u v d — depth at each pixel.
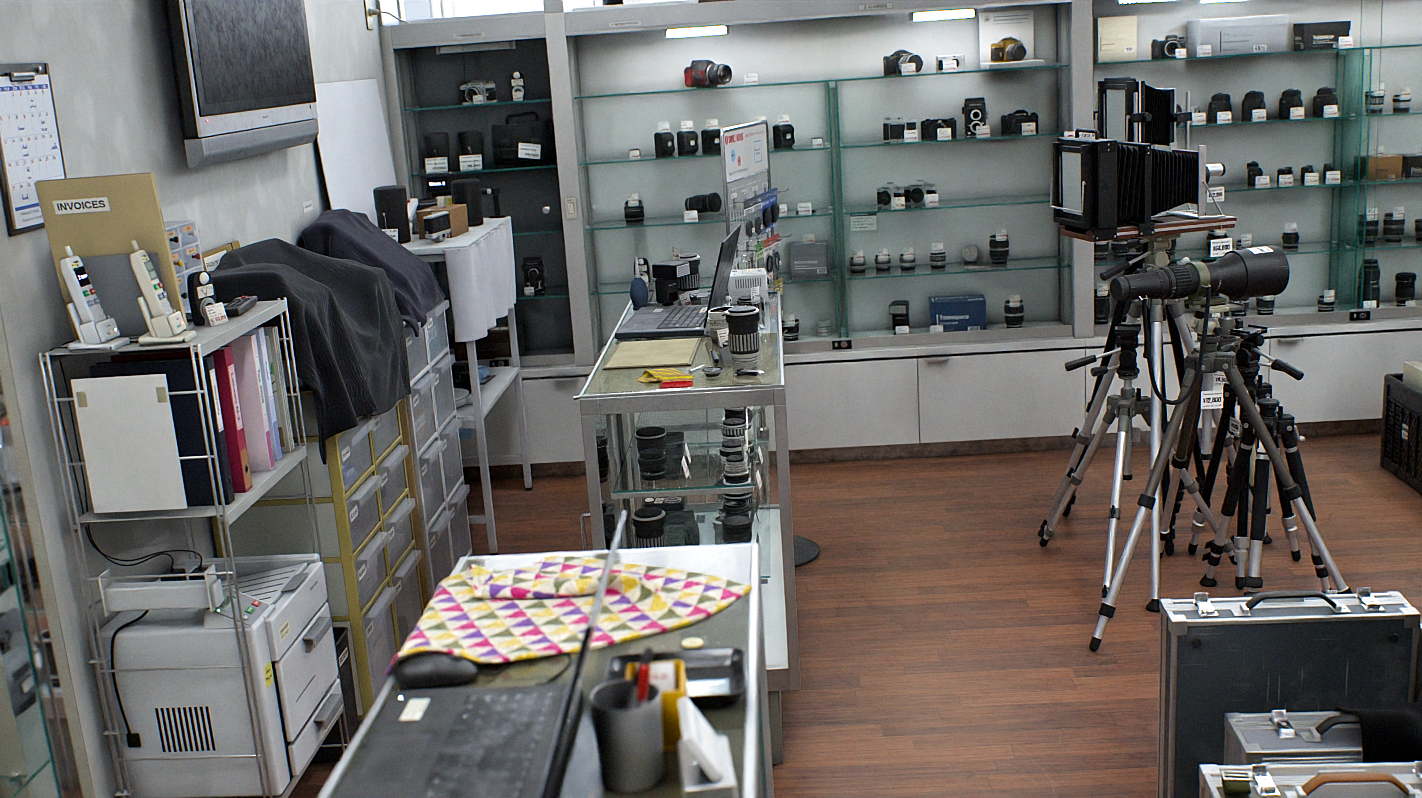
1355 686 2.675
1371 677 2.668
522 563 2.084
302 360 3.206
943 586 4.293
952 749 3.309
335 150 4.600
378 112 5.157
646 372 3.187
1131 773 3.143
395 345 3.875
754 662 1.690
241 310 2.965
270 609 2.928
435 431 4.396
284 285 3.260
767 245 4.356
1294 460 3.882
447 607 1.910
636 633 1.786
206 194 3.586
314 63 4.500
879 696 3.604
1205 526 4.637
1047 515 4.631
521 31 5.253
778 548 4.016
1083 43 5.175
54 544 2.746
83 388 2.682
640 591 1.894
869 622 4.067
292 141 4.004
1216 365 3.765
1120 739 3.297
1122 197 3.983
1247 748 2.503
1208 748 2.735
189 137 3.342
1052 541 4.602
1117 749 3.252
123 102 3.144
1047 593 4.183
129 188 2.673
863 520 4.932
